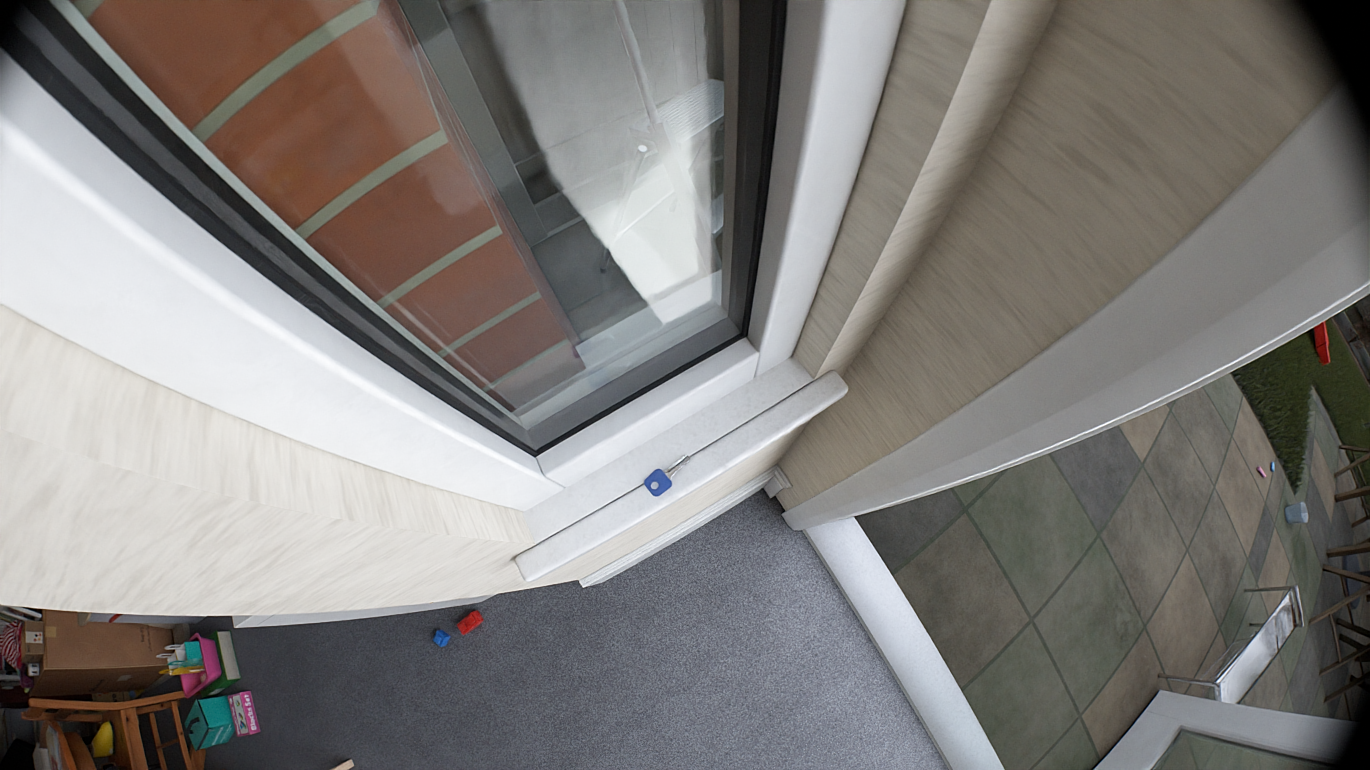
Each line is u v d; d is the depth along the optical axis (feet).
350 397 0.449
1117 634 2.399
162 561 0.277
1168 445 2.958
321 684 3.209
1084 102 0.305
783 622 3.142
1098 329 0.444
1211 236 0.210
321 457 0.487
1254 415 2.654
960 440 0.935
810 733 2.727
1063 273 0.499
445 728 3.004
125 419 0.192
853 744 2.624
